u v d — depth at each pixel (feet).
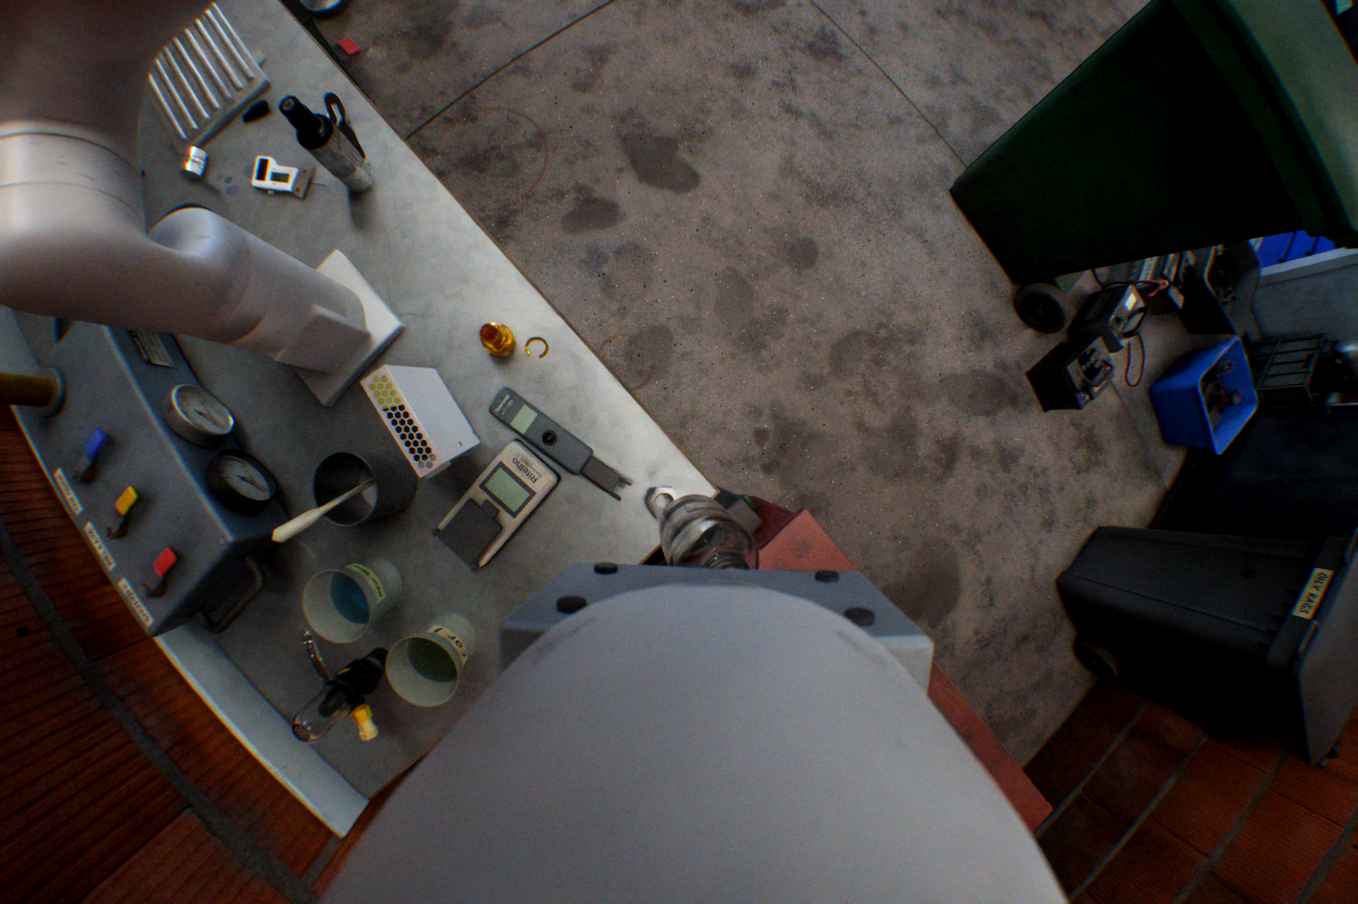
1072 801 4.293
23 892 0.503
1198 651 3.217
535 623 0.266
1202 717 3.798
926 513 4.879
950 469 4.910
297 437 1.470
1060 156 3.366
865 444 4.775
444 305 1.531
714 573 0.387
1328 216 1.815
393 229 1.501
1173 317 5.418
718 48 4.532
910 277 4.824
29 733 0.732
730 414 4.598
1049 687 5.186
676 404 4.534
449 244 1.529
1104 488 5.234
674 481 1.637
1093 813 3.999
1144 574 4.084
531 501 1.485
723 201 4.561
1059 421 5.111
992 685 5.056
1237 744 3.292
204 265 0.732
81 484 1.053
